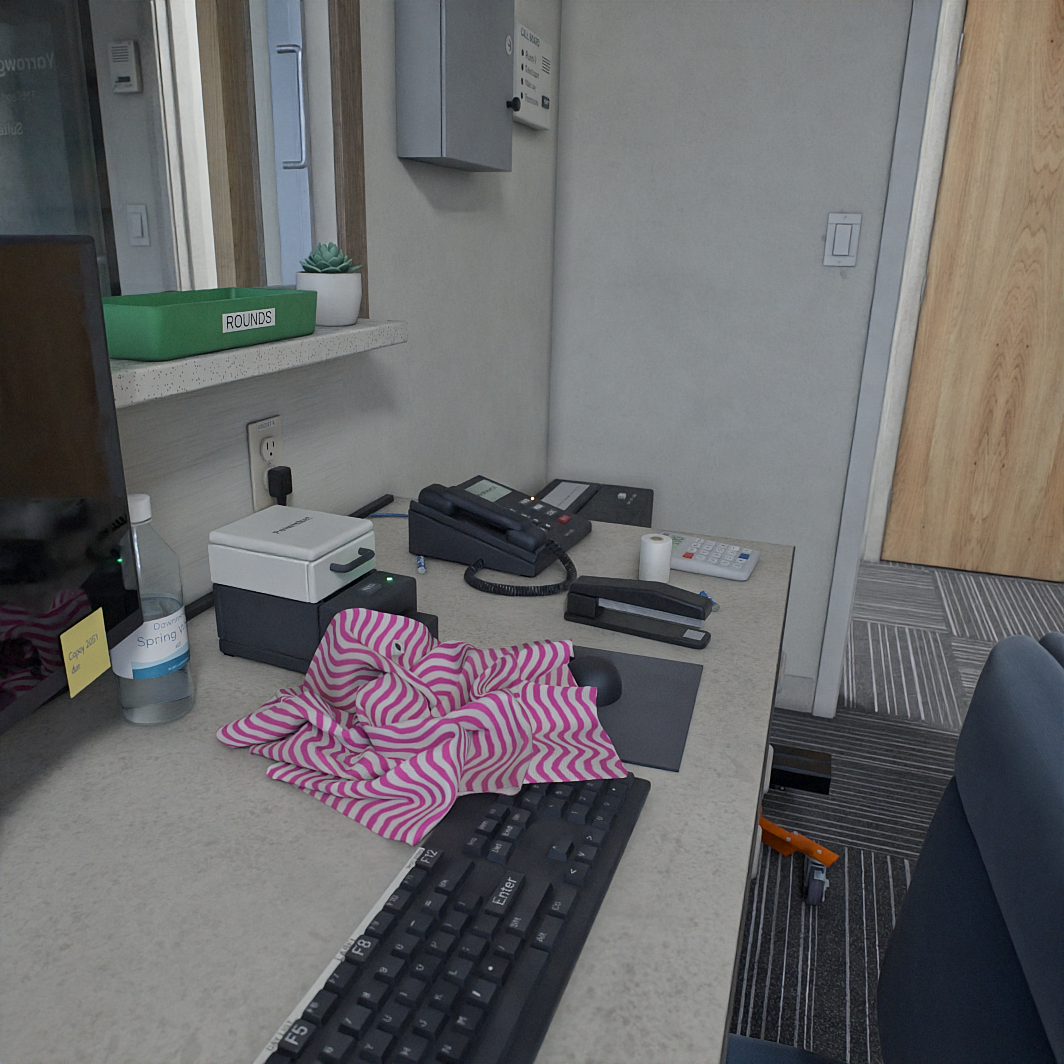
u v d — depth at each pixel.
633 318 2.129
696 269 2.046
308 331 0.992
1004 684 0.564
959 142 2.899
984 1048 0.474
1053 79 2.760
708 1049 0.471
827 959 1.491
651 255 2.070
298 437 1.172
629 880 0.598
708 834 0.646
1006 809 0.503
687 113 1.949
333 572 0.849
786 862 1.729
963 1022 0.505
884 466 3.281
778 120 1.894
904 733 2.199
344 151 1.163
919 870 0.648
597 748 0.732
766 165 1.930
